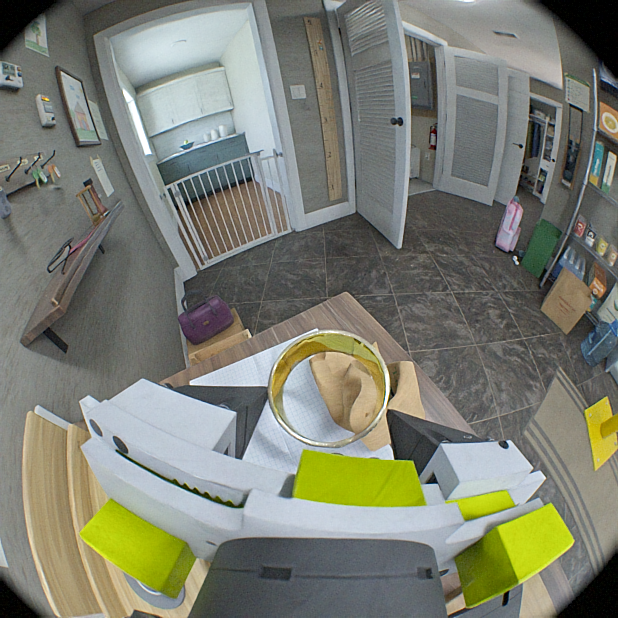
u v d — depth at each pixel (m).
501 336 0.992
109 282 0.590
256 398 0.103
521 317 1.033
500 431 0.686
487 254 1.468
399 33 0.465
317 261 1.644
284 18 0.626
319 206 1.914
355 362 0.203
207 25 0.856
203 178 3.061
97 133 0.583
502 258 1.415
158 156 2.829
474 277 1.321
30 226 0.235
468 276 1.336
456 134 1.725
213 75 2.064
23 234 0.213
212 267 1.818
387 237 1.704
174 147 2.865
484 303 1.164
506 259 1.401
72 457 0.154
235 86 2.150
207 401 0.079
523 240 1.558
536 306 1.052
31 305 0.228
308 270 1.589
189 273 1.747
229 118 2.934
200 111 2.445
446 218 1.898
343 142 1.564
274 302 1.429
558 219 0.949
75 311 0.373
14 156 0.131
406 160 1.099
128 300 0.696
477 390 0.847
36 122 0.164
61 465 0.142
